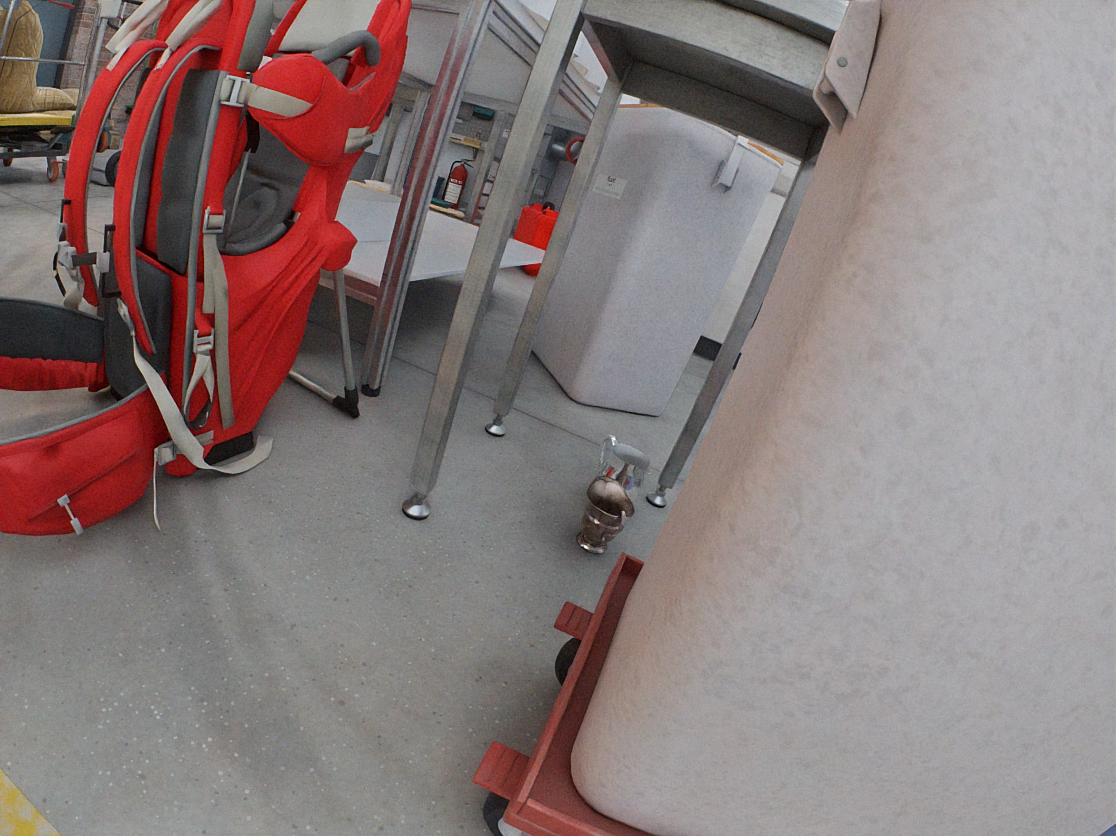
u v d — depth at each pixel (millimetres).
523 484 929
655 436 1339
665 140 1061
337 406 924
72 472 423
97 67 3376
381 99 666
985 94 114
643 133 1131
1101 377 124
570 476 1010
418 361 1258
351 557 635
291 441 800
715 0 428
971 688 179
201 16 391
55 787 256
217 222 535
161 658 410
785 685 210
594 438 1202
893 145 147
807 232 270
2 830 199
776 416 198
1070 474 139
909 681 189
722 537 218
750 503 204
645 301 1243
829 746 214
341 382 1032
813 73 432
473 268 596
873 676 194
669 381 1404
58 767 271
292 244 648
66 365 611
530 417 1187
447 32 1012
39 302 550
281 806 345
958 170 127
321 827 343
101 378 657
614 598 505
